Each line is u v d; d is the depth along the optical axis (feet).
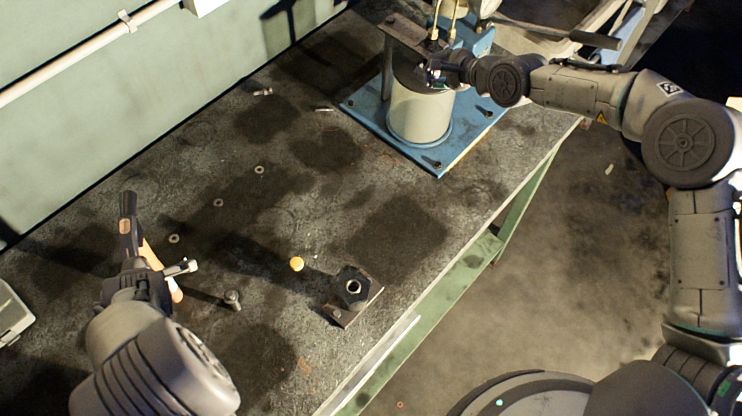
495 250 6.152
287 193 3.721
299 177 3.794
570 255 6.901
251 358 3.122
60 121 3.201
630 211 7.293
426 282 3.420
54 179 3.422
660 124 1.633
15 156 3.100
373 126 4.013
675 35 9.244
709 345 1.558
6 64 2.738
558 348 6.256
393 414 5.798
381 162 3.892
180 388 1.073
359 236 3.571
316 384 3.061
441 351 6.181
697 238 1.609
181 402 1.087
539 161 3.960
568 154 7.758
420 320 5.681
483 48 4.098
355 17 4.696
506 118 4.164
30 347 3.091
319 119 4.077
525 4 6.320
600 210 7.280
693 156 1.562
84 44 2.979
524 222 7.129
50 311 3.209
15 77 2.818
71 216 3.553
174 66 3.648
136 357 1.098
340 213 3.656
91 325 1.308
